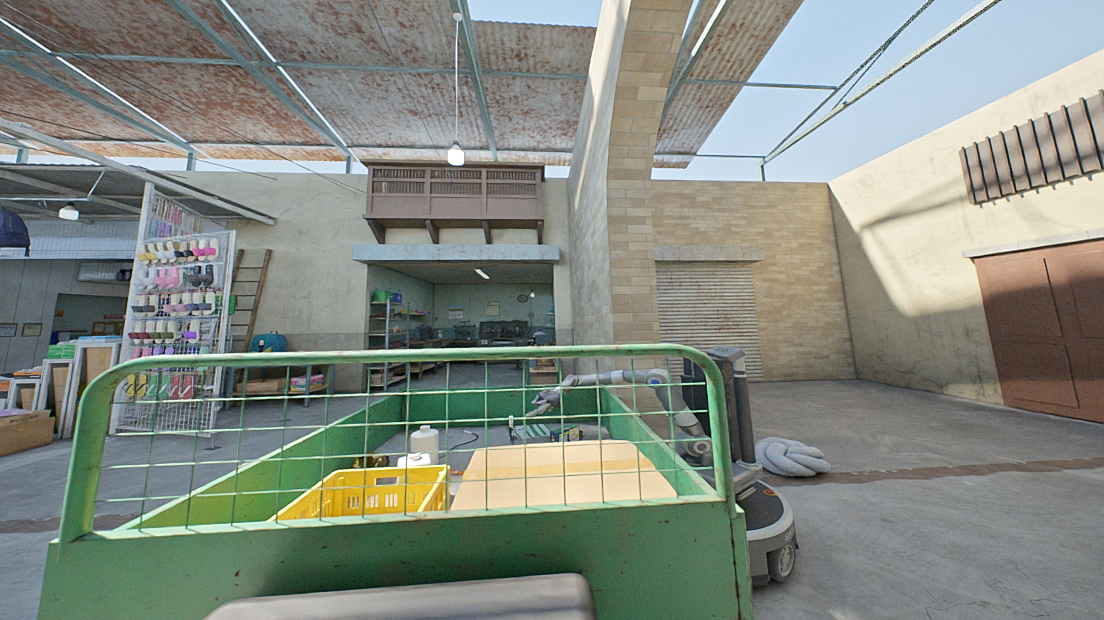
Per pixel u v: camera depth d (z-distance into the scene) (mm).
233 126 4333
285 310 4440
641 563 538
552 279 7476
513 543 528
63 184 3382
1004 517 1525
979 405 3403
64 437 2816
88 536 492
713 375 591
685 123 4519
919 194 4077
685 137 4792
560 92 3972
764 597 1111
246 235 4535
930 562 1255
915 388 4171
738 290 4973
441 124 4413
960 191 3683
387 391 4612
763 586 1156
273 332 4390
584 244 3414
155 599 481
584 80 3811
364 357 547
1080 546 1328
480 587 462
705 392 1503
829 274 5136
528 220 4464
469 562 519
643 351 586
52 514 1682
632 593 531
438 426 1678
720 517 558
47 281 4844
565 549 532
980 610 1049
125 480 2045
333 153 4897
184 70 3551
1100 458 2123
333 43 3307
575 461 811
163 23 3087
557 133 4643
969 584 1150
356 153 4917
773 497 1377
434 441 1211
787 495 1745
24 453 2520
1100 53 2754
